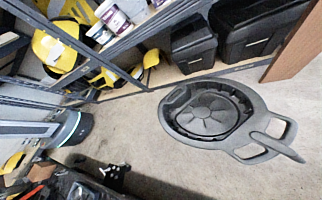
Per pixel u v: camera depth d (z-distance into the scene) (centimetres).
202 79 47.1
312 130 31.9
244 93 34.9
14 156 105.6
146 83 85.0
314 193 26.3
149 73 94.1
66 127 82.7
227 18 38.5
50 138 82.1
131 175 54.3
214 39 39.4
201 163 41.7
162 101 52.7
